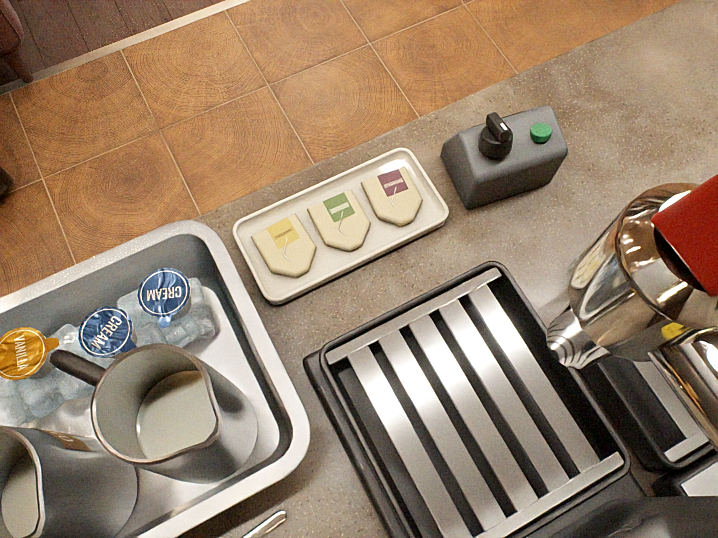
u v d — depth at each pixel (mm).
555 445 412
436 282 491
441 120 550
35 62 1678
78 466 343
